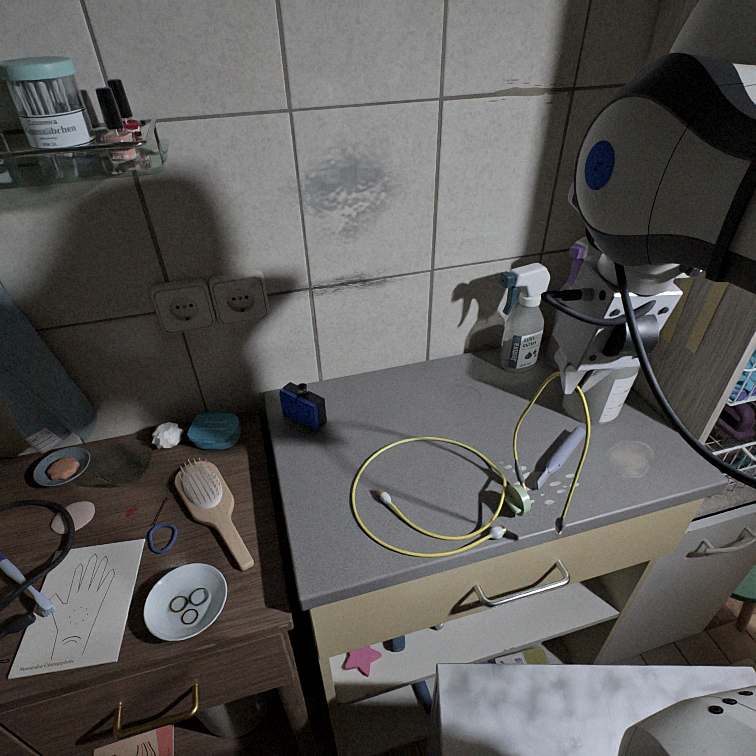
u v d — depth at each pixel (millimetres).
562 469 730
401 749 1173
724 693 347
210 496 734
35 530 712
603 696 667
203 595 628
